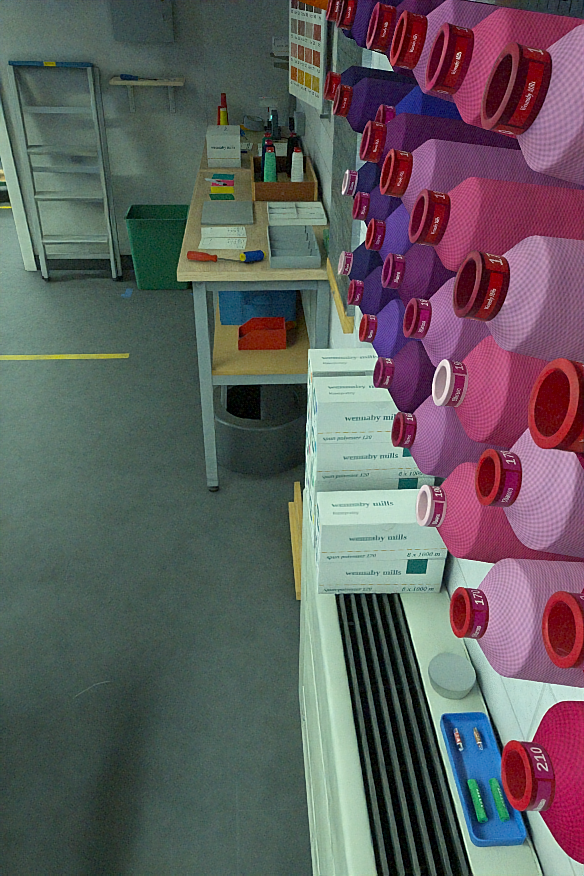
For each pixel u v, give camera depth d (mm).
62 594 2141
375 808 787
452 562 1035
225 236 2322
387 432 1018
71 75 3833
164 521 2425
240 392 2906
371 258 898
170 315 3866
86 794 1631
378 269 832
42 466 2686
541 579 408
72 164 4080
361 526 978
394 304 745
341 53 1609
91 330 3694
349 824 773
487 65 333
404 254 618
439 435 565
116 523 2414
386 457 1043
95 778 1662
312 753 1234
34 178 4111
